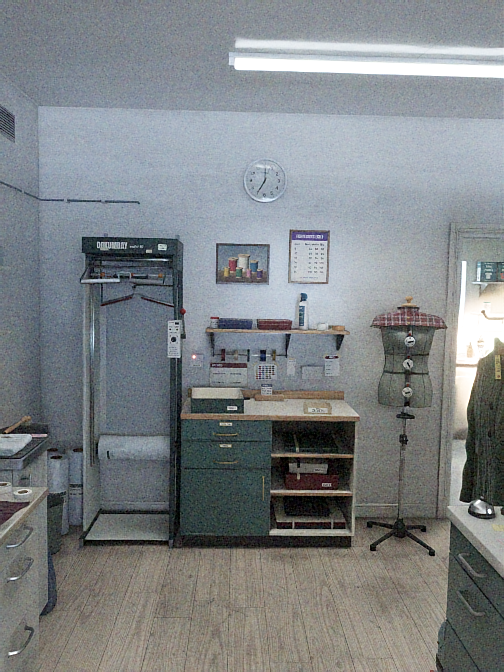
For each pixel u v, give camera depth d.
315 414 3.555
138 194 3.921
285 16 2.518
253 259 3.970
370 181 3.954
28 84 3.442
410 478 4.129
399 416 3.611
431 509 4.142
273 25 2.606
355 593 3.093
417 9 2.432
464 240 6.703
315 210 3.960
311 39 2.744
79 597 2.999
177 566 3.352
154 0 2.400
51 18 2.581
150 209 3.931
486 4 2.378
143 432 4.052
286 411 3.626
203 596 3.032
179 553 3.516
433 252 4.004
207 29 2.660
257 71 3.163
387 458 4.113
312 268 3.985
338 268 3.996
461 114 3.854
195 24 2.612
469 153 3.957
